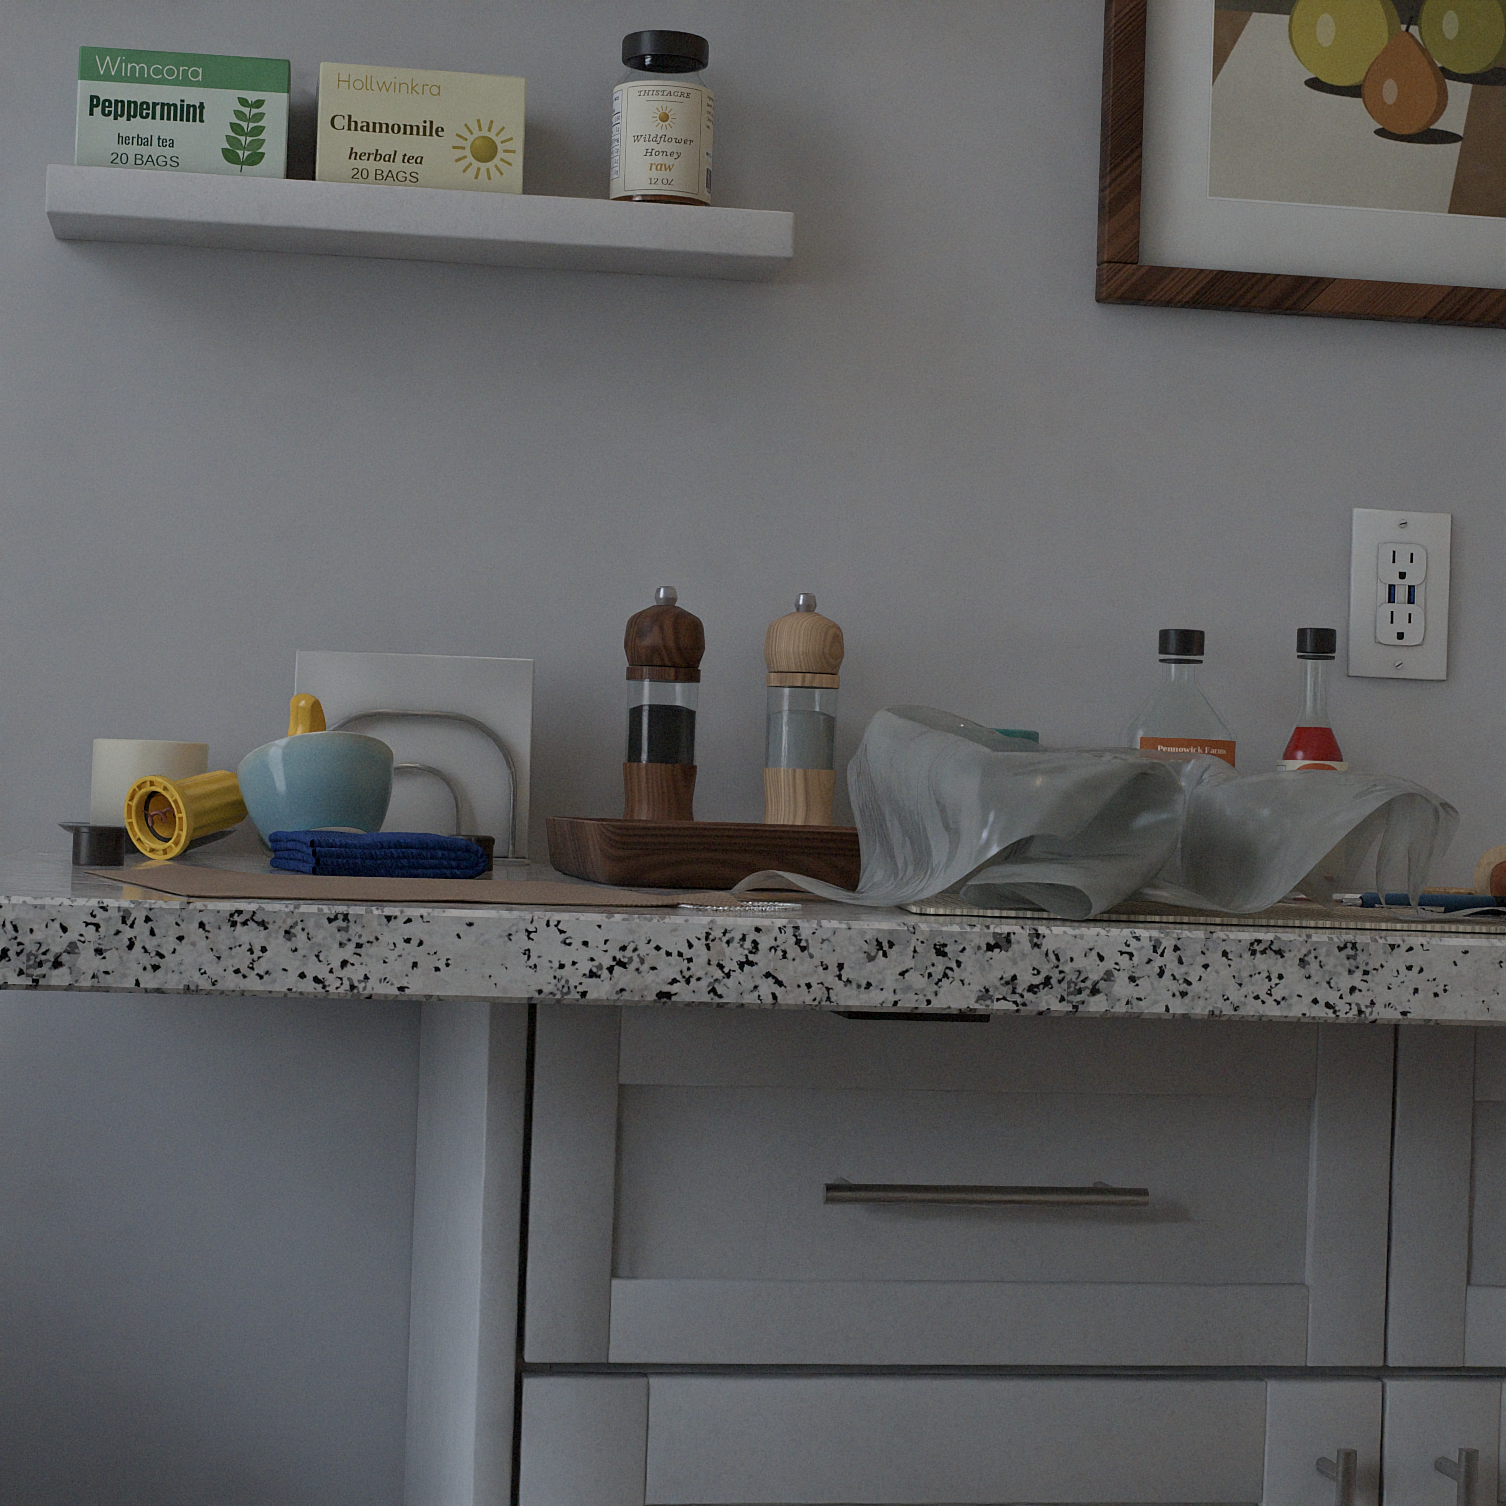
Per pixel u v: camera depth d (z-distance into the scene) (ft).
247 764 5.639
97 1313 6.348
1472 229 6.815
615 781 6.534
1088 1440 4.866
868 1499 4.808
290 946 3.793
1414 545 6.802
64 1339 6.337
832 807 6.609
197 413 6.401
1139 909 4.475
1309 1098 4.953
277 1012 6.414
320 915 3.799
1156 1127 4.912
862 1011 4.108
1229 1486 4.902
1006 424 6.680
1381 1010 4.019
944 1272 4.854
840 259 6.624
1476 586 6.849
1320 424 6.795
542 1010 4.733
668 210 6.260
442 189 6.190
